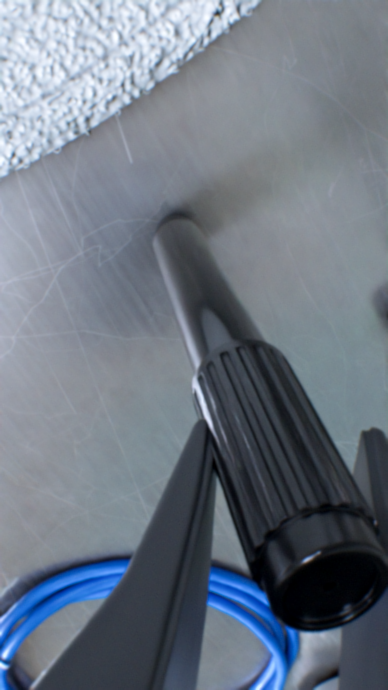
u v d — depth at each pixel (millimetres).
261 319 192
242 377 83
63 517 216
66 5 143
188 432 206
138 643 55
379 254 187
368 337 199
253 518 64
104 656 54
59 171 166
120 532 222
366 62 162
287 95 164
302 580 57
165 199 173
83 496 213
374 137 171
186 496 72
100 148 165
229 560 234
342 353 200
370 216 182
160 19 147
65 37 147
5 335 185
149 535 67
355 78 163
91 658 54
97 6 144
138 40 149
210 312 107
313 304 192
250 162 171
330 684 269
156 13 147
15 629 240
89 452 205
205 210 176
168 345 192
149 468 211
